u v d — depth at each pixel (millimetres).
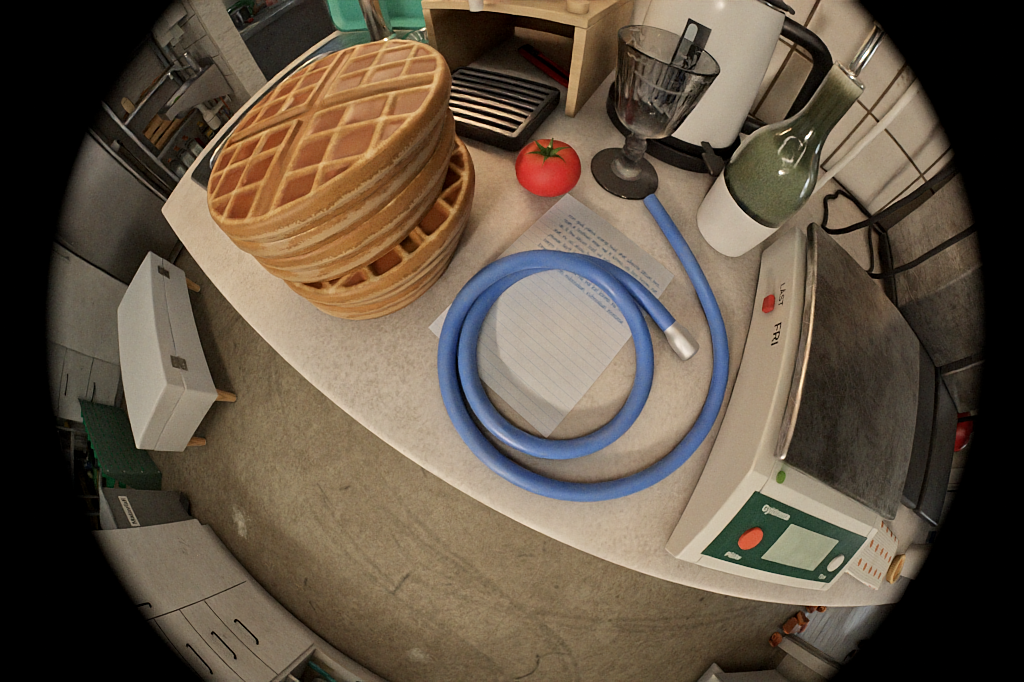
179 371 786
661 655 771
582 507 212
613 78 349
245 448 1044
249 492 987
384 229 161
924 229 162
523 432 219
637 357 234
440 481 1034
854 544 125
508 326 251
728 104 213
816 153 135
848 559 126
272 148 128
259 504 974
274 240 128
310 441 1066
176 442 815
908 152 155
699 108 228
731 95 203
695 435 212
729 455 181
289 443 1061
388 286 189
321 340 250
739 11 123
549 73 342
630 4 255
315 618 824
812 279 167
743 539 151
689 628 807
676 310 253
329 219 130
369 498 1010
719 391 219
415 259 187
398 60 147
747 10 119
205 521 913
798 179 154
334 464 1044
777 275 214
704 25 154
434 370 242
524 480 206
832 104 98
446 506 1008
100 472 719
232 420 1078
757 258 268
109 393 913
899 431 125
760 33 133
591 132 312
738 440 180
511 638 842
